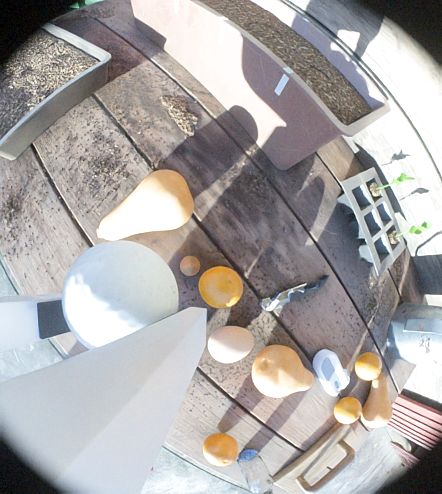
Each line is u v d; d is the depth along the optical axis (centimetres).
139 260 5.8
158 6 17.8
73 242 22.0
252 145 28.9
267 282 27.3
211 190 26.6
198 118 27.2
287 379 19.8
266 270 27.4
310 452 25.5
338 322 29.7
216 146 27.4
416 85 16.2
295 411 26.6
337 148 33.5
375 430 136.2
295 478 23.8
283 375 20.0
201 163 26.7
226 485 99.0
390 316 33.2
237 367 25.2
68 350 20.5
